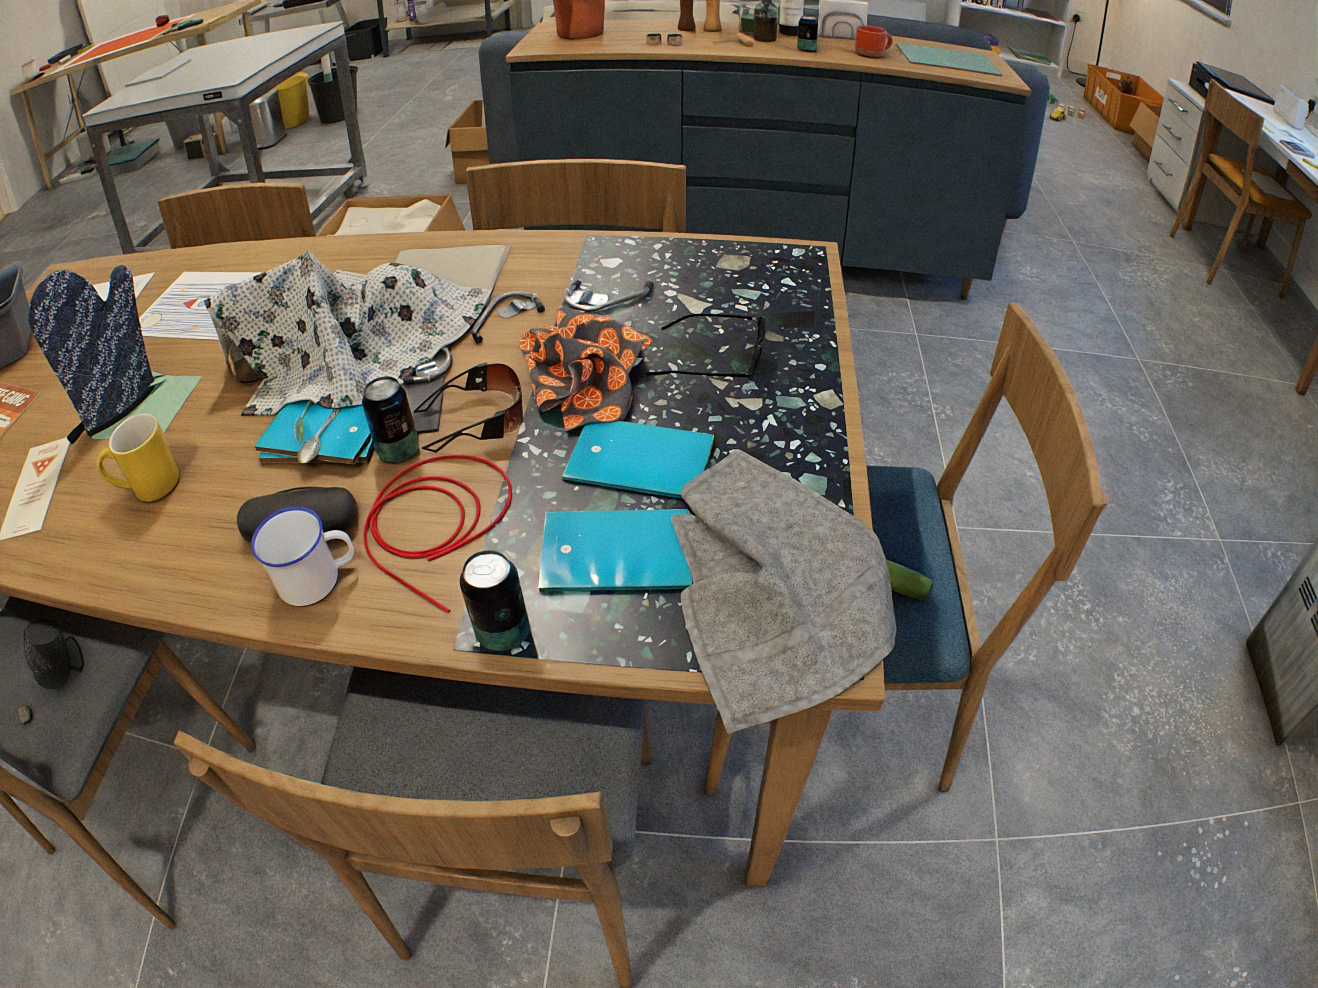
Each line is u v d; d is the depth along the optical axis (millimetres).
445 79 4451
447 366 1166
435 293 1239
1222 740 1503
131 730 1527
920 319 2593
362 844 738
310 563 849
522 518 977
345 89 3008
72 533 949
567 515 967
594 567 916
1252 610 1749
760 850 1221
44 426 1116
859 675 821
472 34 5240
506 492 1006
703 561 923
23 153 3754
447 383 1101
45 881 1223
